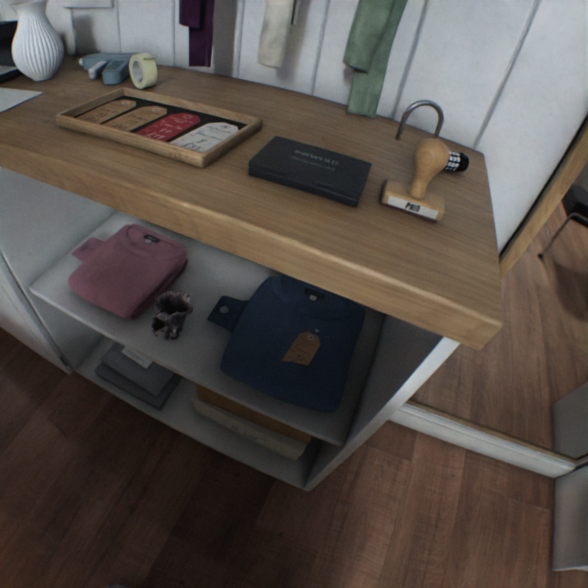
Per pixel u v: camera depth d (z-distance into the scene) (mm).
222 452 905
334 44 473
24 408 959
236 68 556
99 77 519
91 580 689
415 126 516
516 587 771
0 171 537
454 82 445
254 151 374
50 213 698
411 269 277
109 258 730
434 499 957
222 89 511
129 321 696
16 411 946
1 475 808
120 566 730
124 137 348
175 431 1011
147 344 668
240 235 296
